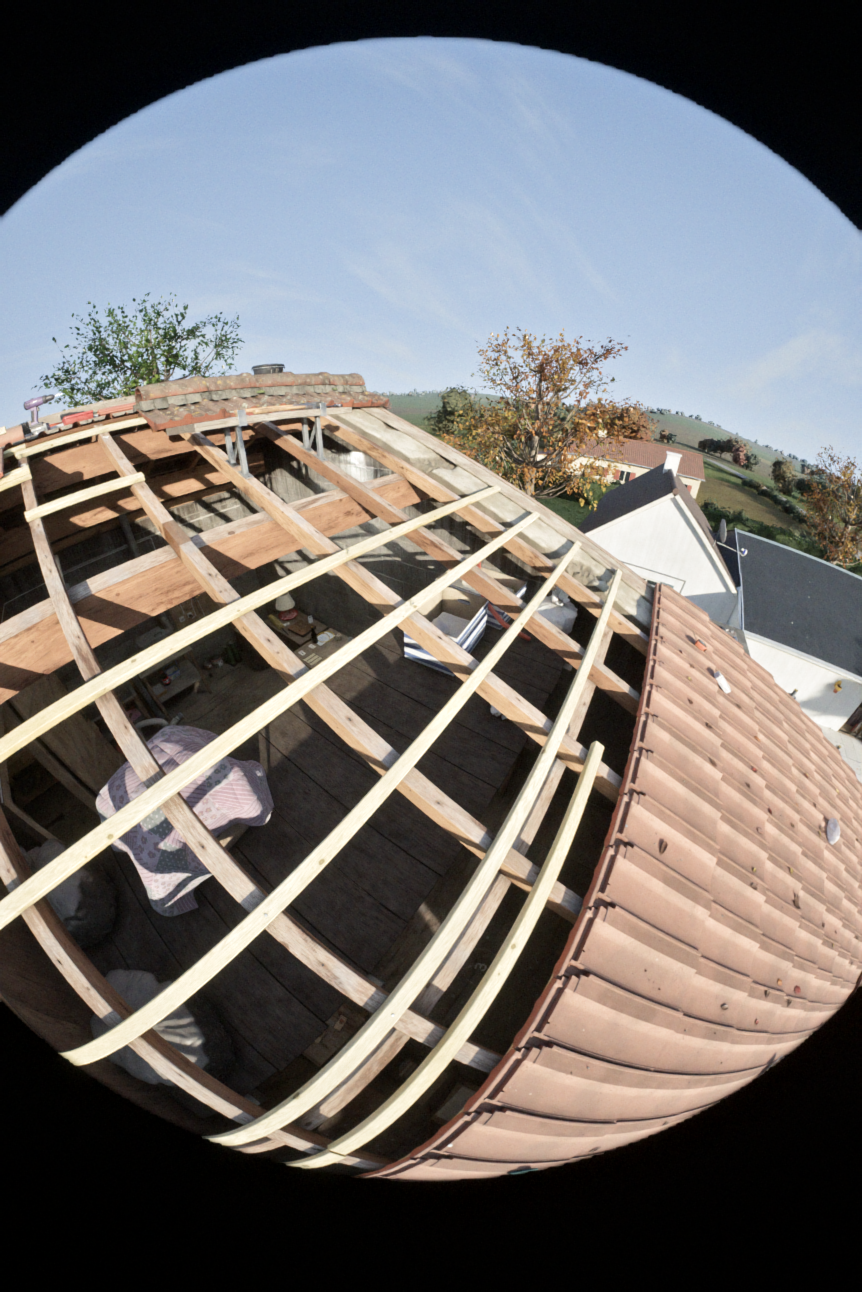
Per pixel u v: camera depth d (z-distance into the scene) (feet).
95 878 2.233
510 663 6.163
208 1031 1.333
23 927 1.337
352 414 8.150
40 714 1.769
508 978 5.749
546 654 6.373
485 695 3.786
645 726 3.779
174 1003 1.018
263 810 3.241
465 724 5.005
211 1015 1.599
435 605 6.832
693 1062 0.950
